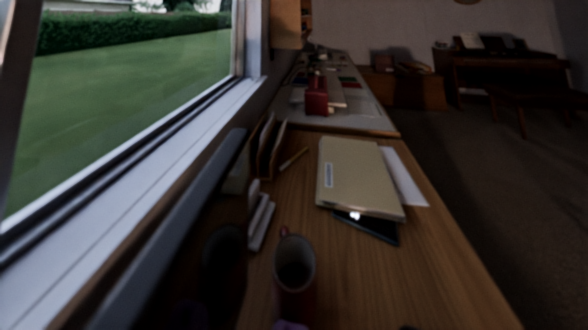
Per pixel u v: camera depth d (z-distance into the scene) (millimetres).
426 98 2017
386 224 427
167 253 153
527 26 2314
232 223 243
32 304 201
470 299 318
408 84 2067
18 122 249
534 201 1021
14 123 246
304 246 349
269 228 427
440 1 2528
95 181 344
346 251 385
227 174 236
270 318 300
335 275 349
